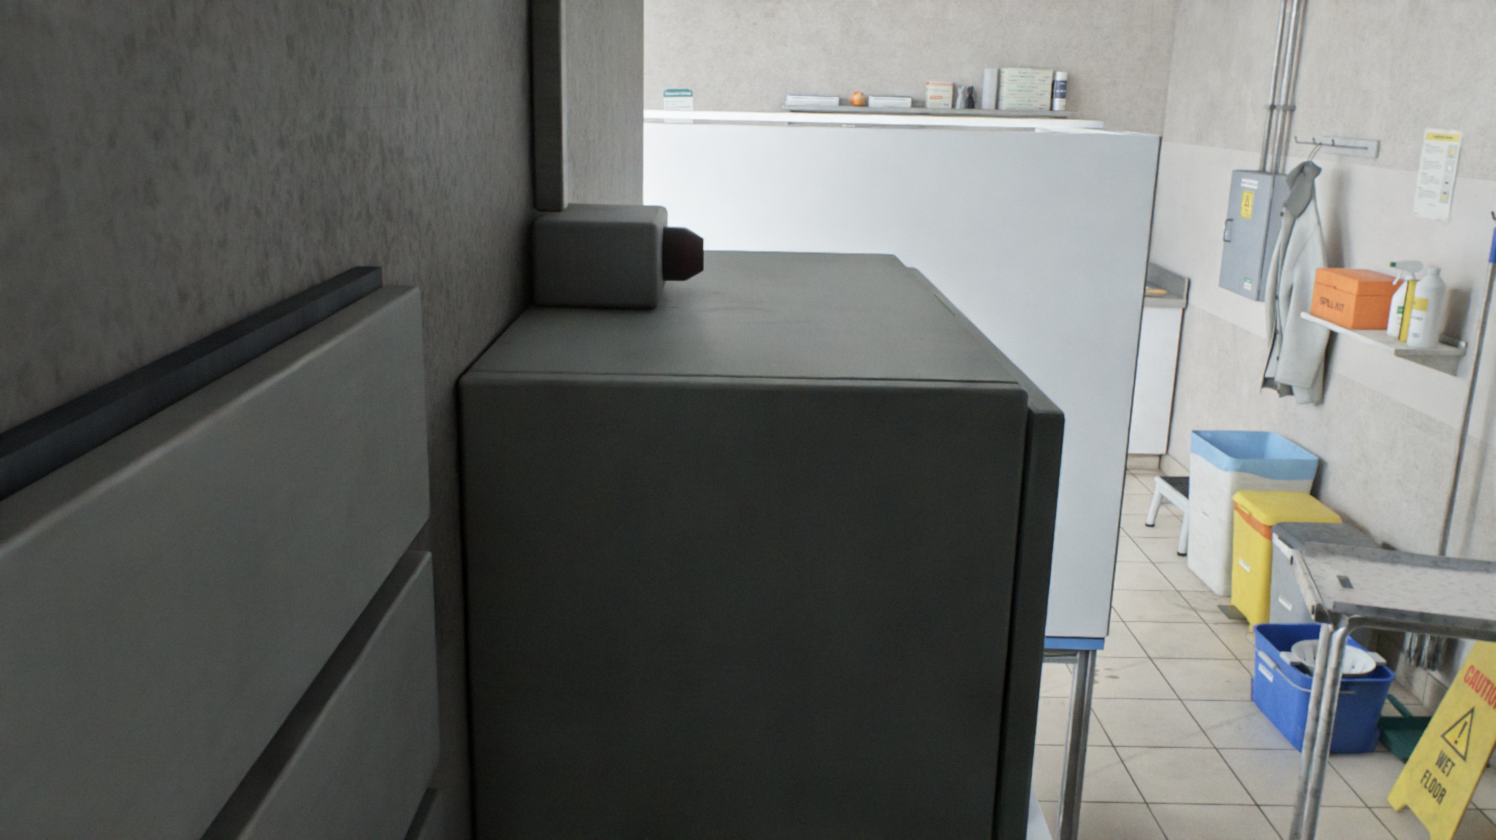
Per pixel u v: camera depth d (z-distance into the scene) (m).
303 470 0.259
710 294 0.695
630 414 0.489
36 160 0.191
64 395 0.201
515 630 0.512
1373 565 2.584
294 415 0.253
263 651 0.239
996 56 6.362
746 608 0.510
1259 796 3.402
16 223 0.186
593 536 0.502
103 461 0.187
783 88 6.400
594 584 0.507
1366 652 3.723
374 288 0.347
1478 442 3.693
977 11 6.305
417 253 0.425
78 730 0.171
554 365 0.510
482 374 0.492
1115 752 3.613
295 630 0.256
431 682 0.377
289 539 0.252
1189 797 3.389
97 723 0.176
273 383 0.241
